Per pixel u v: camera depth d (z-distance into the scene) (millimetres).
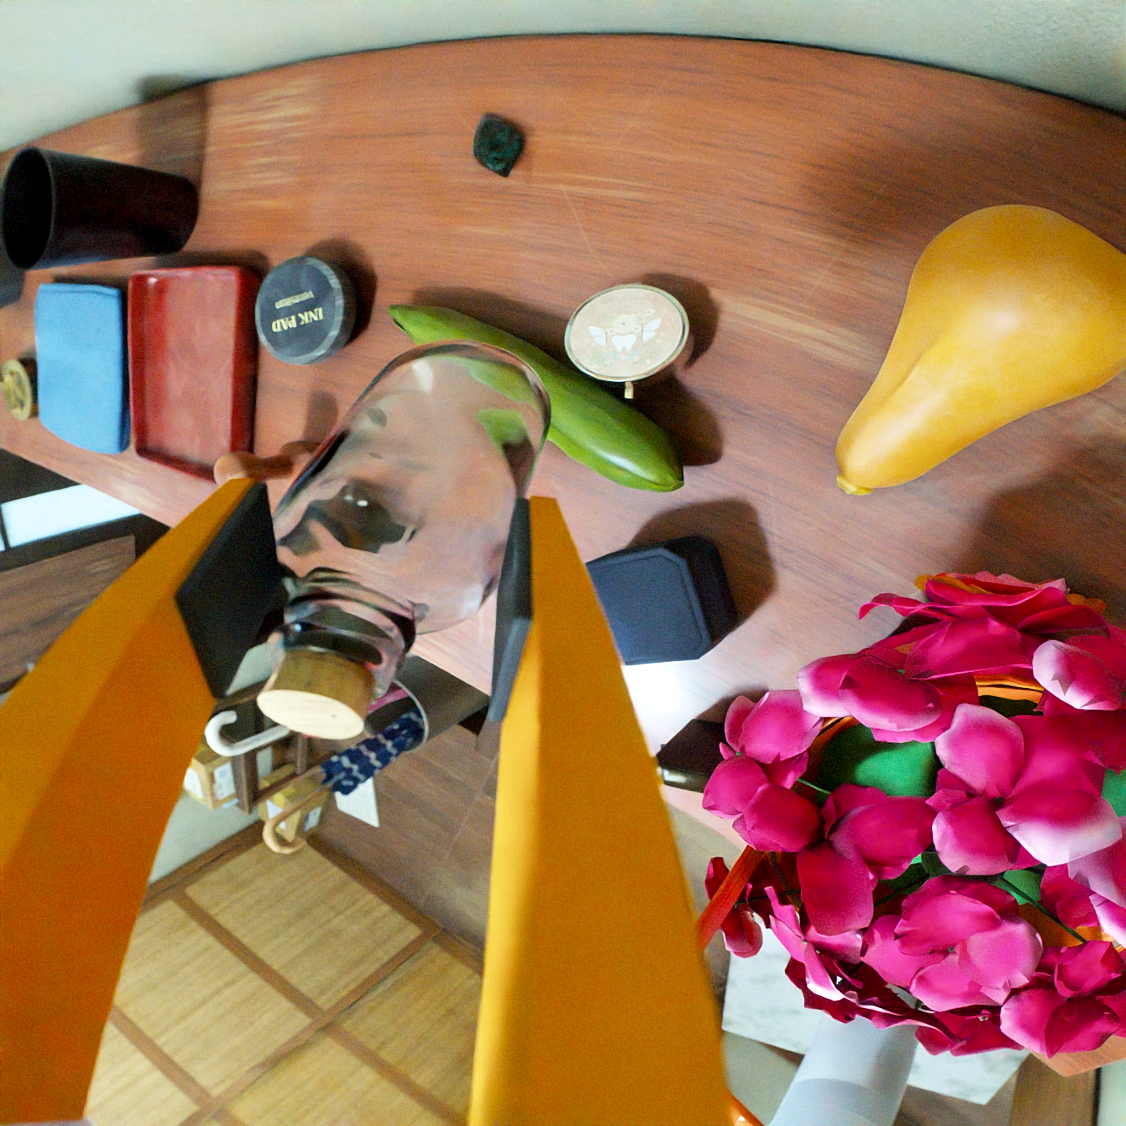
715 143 116
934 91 67
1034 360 90
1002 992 108
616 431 196
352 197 199
